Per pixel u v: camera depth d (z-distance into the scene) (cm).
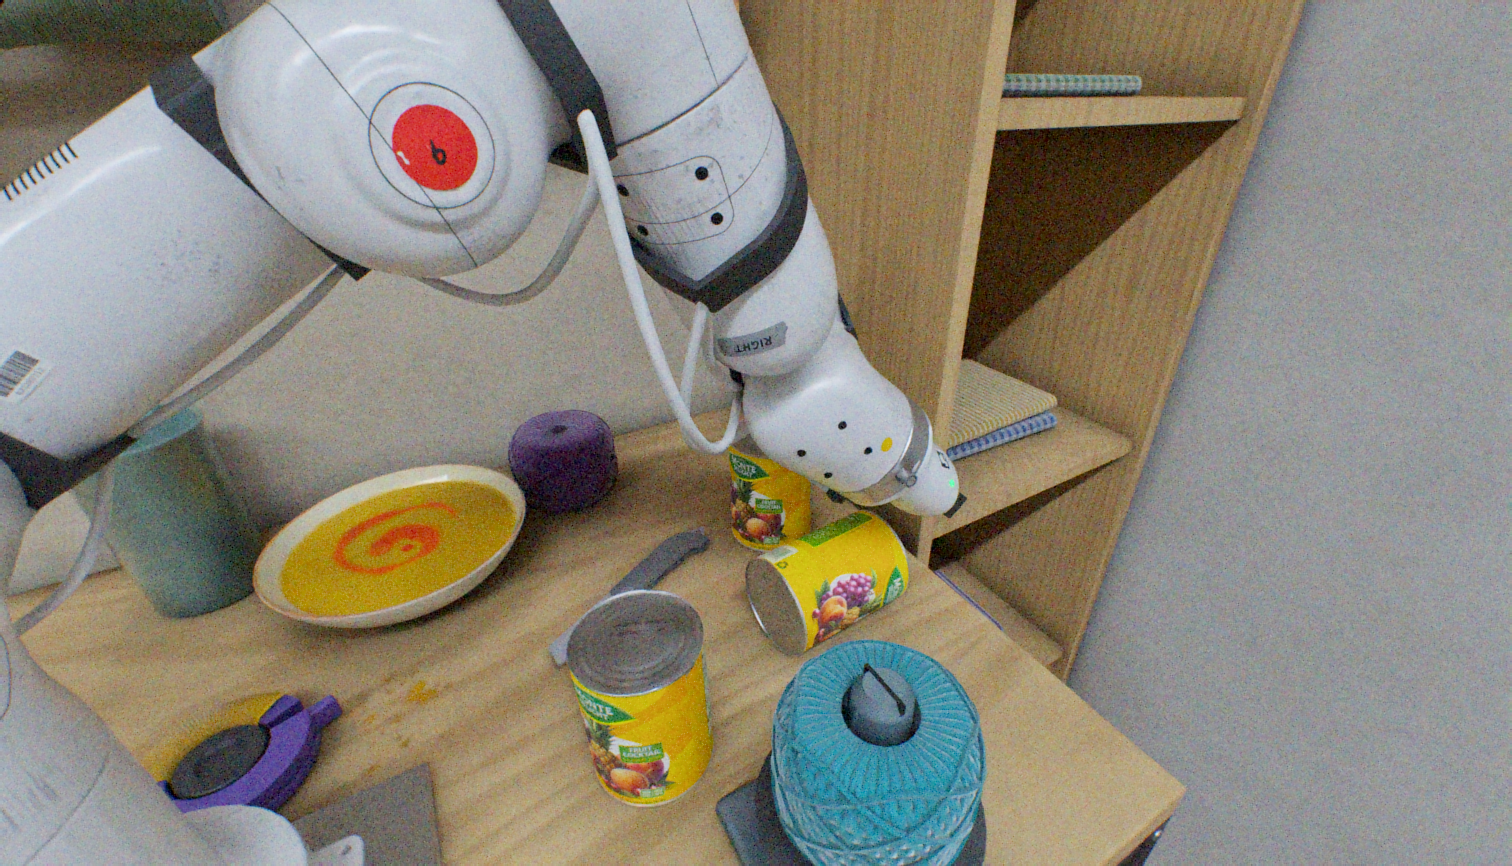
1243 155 57.0
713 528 59.2
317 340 55.2
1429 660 57.0
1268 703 70.7
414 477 59.1
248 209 23.1
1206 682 76.5
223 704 39.6
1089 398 77.4
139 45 42.4
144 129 21.7
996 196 81.5
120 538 44.9
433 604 45.7
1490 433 49.8
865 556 45.4
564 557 55.6
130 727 41.0
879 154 48.4
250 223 23.5
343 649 46.6
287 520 60.4
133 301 22.8
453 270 18.6
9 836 16.2
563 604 50.6
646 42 19.0
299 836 26.9
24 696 16.9
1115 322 71.8
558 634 47.8
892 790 23.5
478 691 43.3
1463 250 48.4
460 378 63.0
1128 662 85.8
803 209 25.2
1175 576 76.5
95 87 42.2
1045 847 34.4
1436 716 57.6
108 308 22.4
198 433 46.5
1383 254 52.5
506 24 16.7
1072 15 66.8
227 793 34.7
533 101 18.0
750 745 39.8
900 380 53.5
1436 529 54.2
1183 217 62.6
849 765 24.3
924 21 41.3
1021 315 83.1
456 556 50.2
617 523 59.9
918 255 47.7
